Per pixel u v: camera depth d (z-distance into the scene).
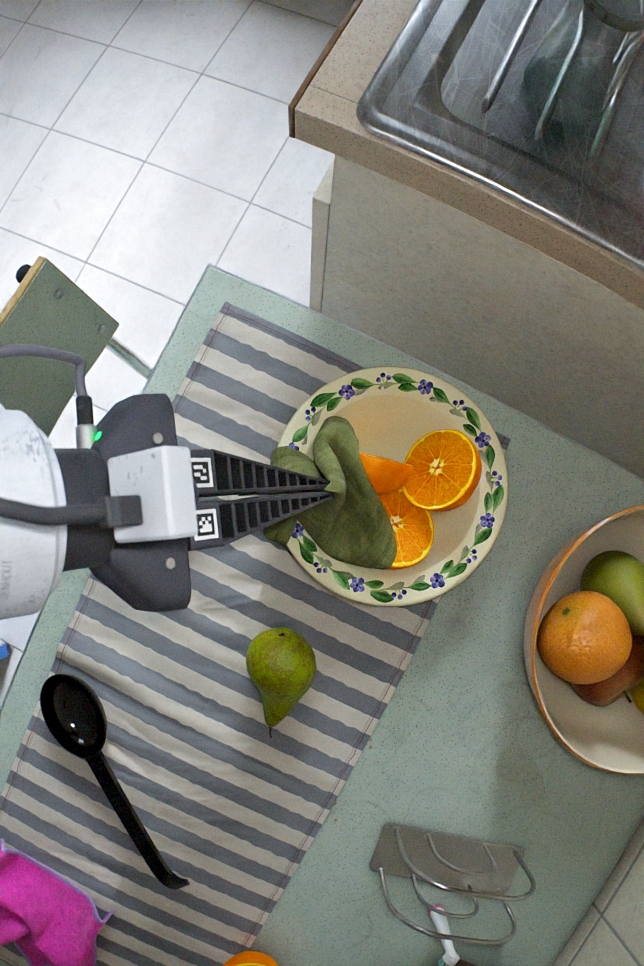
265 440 0.504
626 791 0.492
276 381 0.506
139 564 0.268
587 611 0.392
